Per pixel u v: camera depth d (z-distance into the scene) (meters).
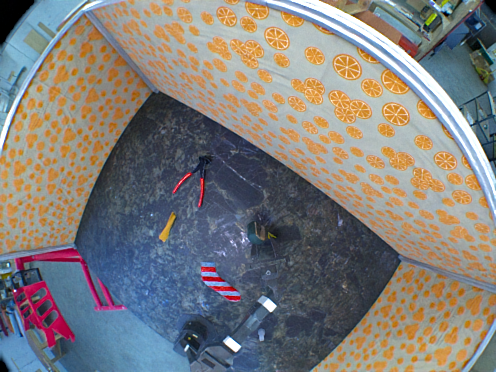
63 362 1.409
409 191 0.298
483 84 1.714
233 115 0.563
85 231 0.725
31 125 0.232
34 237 0.397
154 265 0.720
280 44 0.192
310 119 0.335
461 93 1.652
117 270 0.718
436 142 0.158
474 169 0.112
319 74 0.210
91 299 1.525
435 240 0.351
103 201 0.731
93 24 0.213
